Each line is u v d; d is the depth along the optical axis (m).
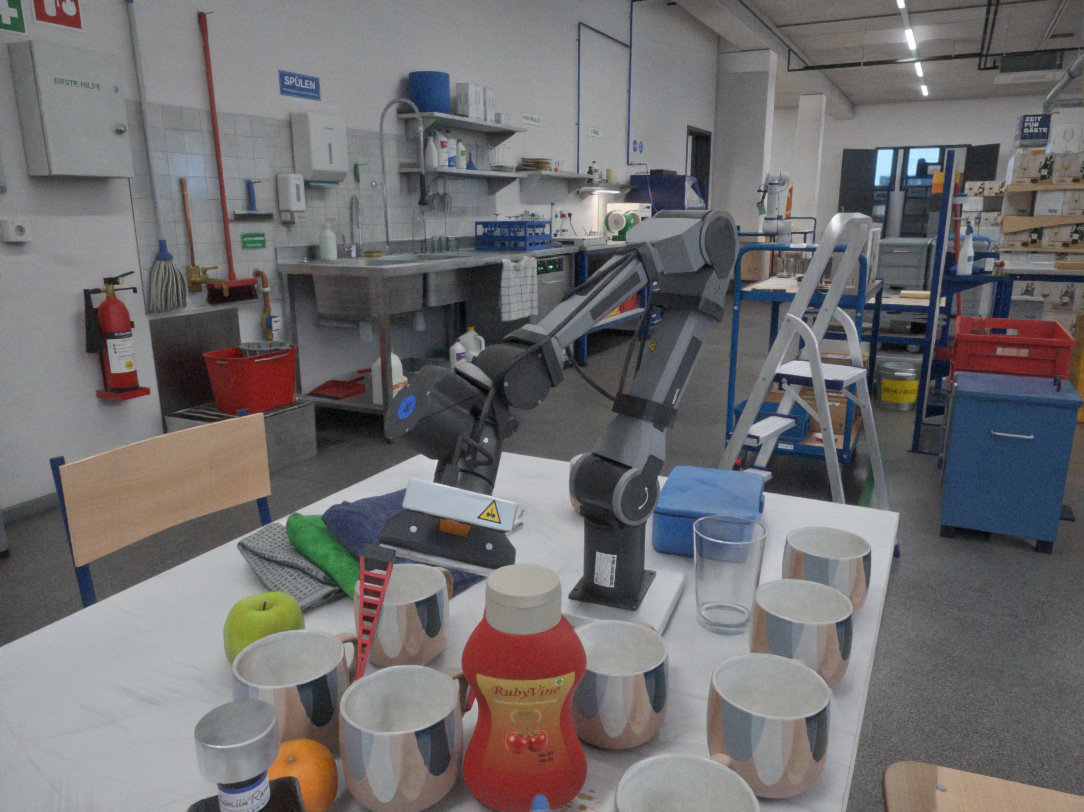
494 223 5.322
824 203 19.518
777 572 0.971
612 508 0.829
